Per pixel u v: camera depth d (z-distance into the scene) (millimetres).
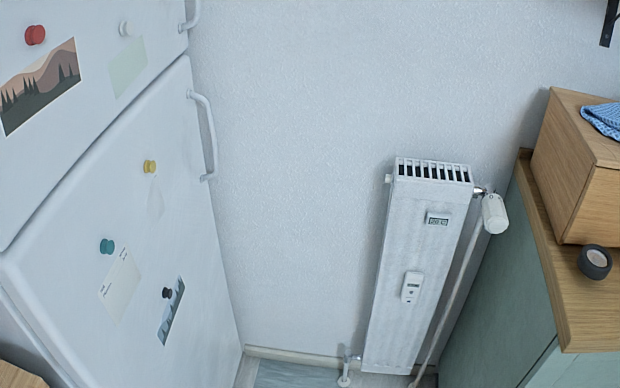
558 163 659
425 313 1044
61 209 459
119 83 555
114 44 523
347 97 827
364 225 1024
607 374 594
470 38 708
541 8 640
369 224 1020
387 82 794
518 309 727
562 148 645
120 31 525
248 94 856
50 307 441
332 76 805
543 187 722
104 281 567
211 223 1019
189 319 918
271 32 766
